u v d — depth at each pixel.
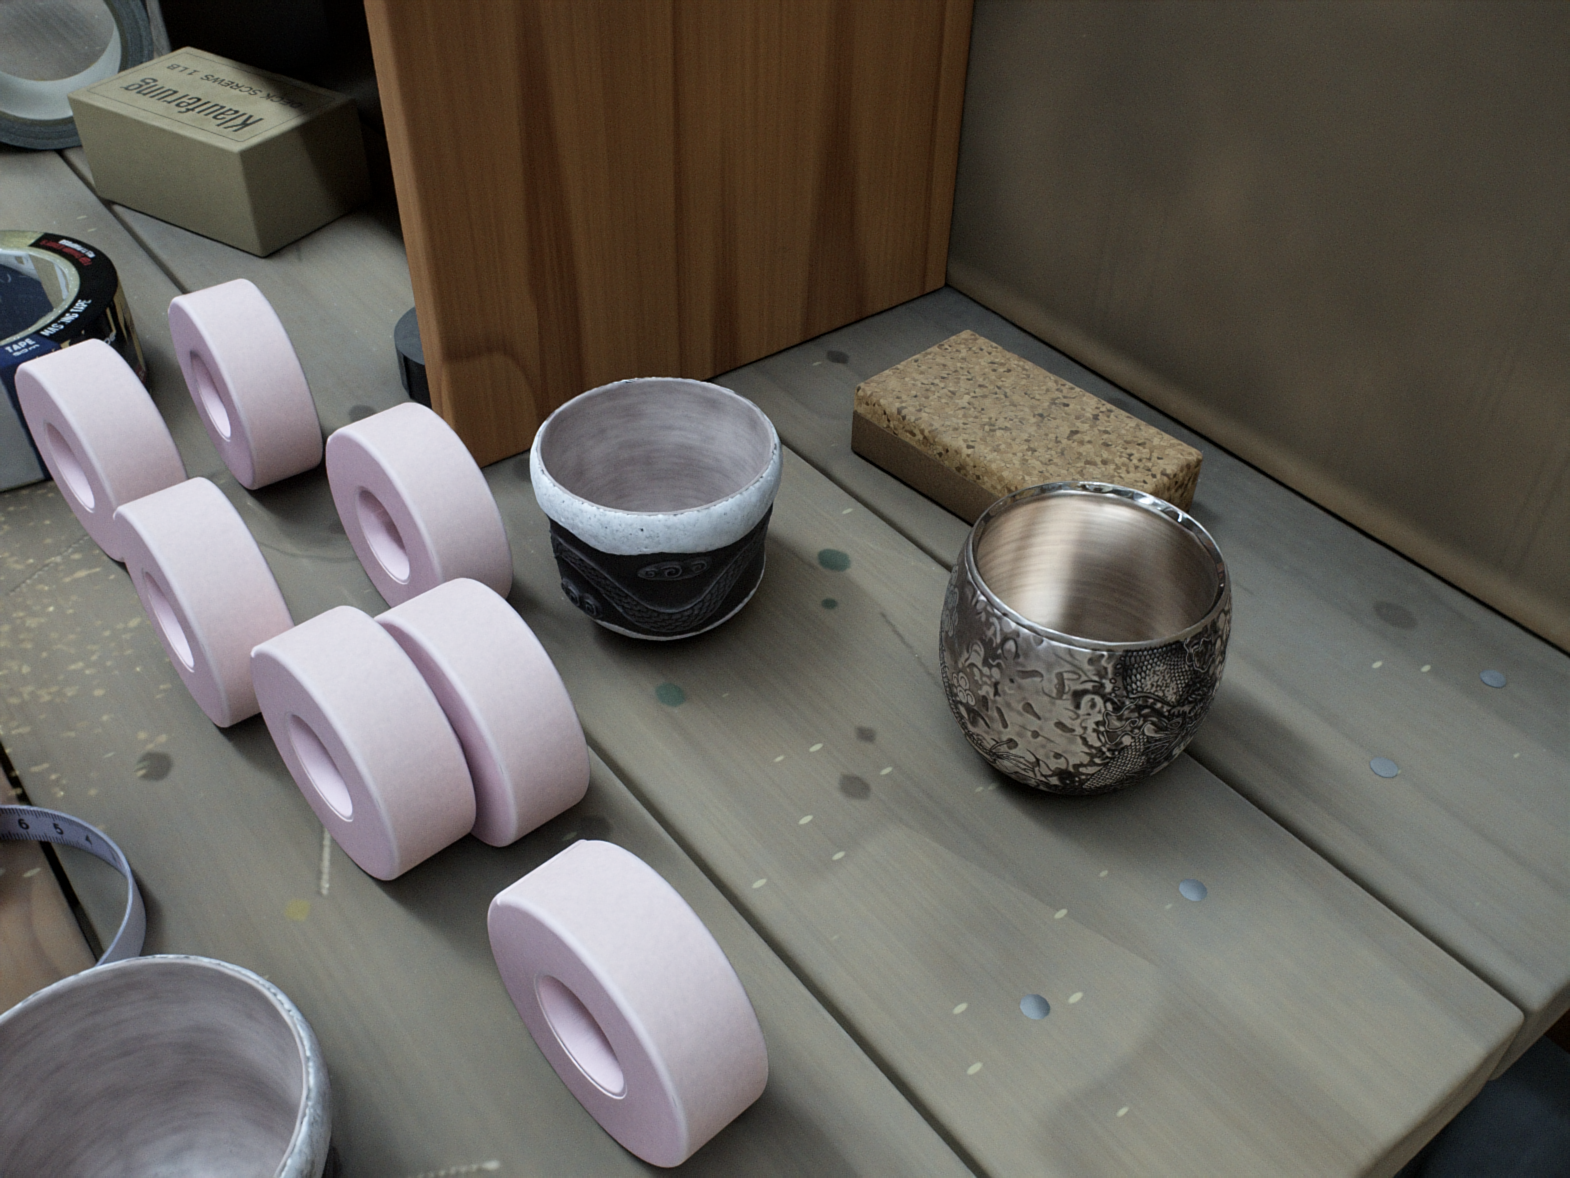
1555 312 0.418
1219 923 0.381
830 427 0.551
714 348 0.564
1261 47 0.460
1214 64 0.477
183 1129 0.316
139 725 0.428
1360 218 0.456
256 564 0.391
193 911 0.378
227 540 0.390
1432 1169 0.893
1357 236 0.460
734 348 0.570
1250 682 0.450
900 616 0.470
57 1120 0.295
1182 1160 0.331
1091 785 0.388
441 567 0.418
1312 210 0.469
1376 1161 0.333
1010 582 0.429
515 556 0.489
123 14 0.693
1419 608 0.478
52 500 0.508
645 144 0.492
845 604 0.474
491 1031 0.353
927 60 0.551
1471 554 0.473
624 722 0.432
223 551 0.388
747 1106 0.312
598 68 0.464
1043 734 0.374
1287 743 0.431
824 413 0.558
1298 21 0.447
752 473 0.451
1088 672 0.360
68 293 0.521
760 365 0.583
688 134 0.501
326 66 0.810
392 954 0.369
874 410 0.517
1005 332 0.606
